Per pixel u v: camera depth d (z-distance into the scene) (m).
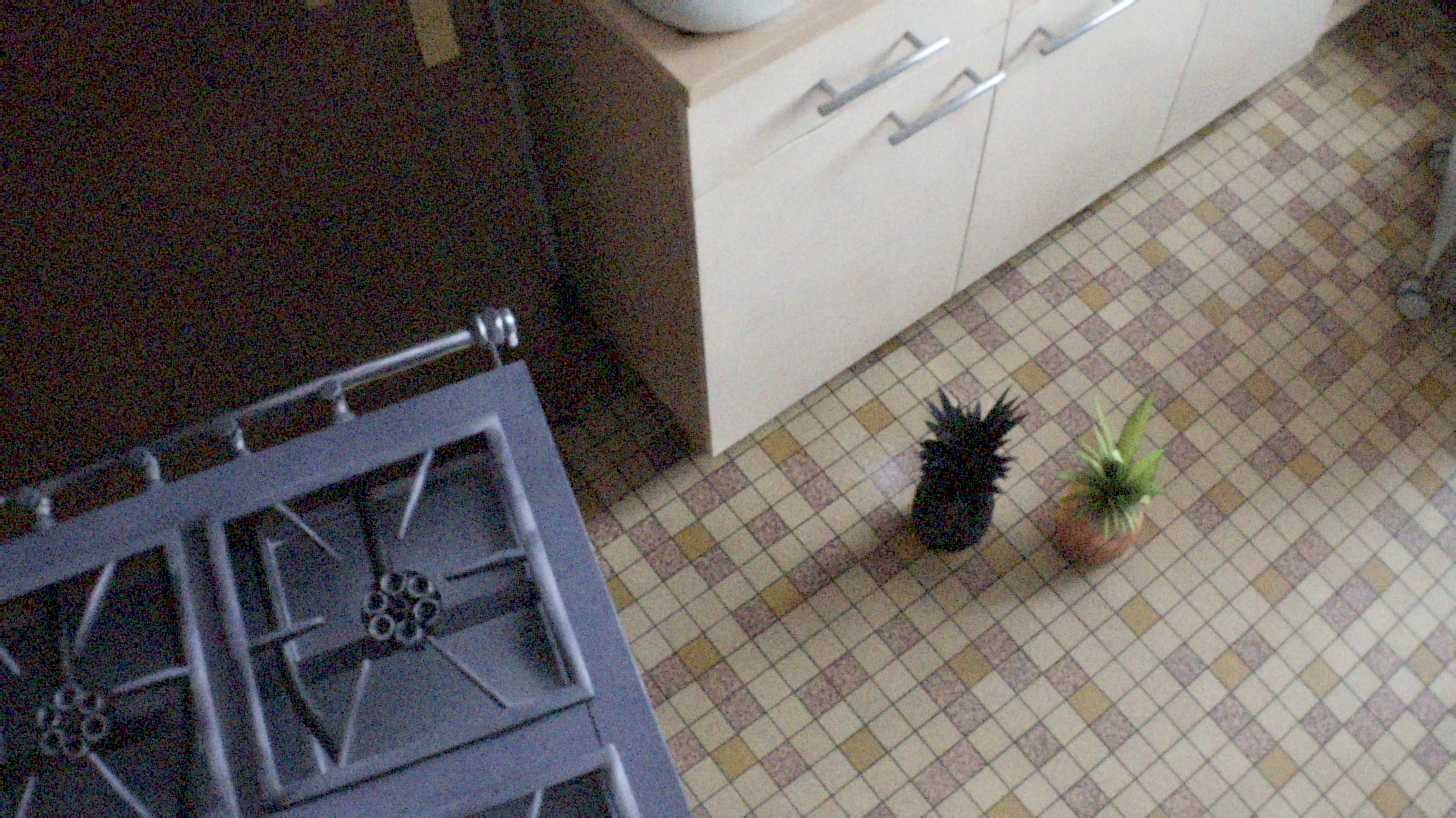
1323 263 2.271
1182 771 1.813
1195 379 2.150
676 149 1.400
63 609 1.172
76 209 1.282
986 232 2.028
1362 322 2.204
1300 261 2.273
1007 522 2.024
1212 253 2.284
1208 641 1.914
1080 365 2.167
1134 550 1.994
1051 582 1.971
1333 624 1.920
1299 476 2.052
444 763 1.061
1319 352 2.173
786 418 2.126
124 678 1.221
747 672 1.908
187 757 1.092
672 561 2.001
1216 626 1.926
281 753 1.172
